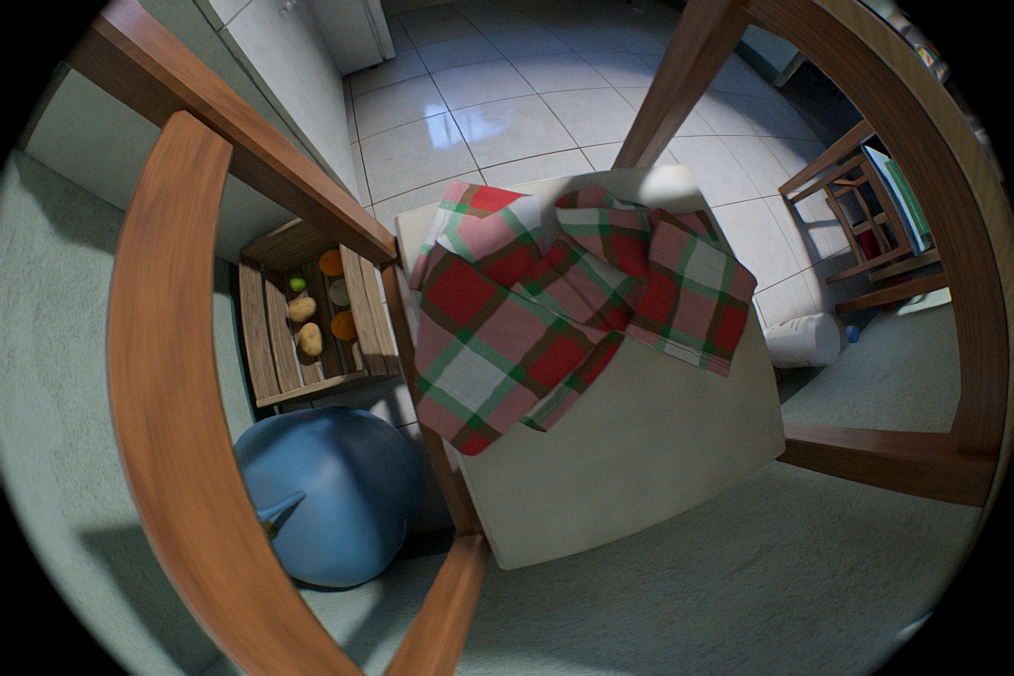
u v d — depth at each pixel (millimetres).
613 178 303
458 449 244
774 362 667
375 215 784
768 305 742
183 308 69
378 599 364
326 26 592
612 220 260
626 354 271
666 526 382
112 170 178
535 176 803
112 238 242
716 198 802
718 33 150
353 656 205
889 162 341
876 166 361
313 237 646
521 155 816
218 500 59
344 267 556
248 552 58
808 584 122
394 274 303
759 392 263
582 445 258
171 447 51
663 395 265
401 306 297
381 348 629
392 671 79
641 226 279
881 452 131
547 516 247
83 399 151
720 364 267
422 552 536
